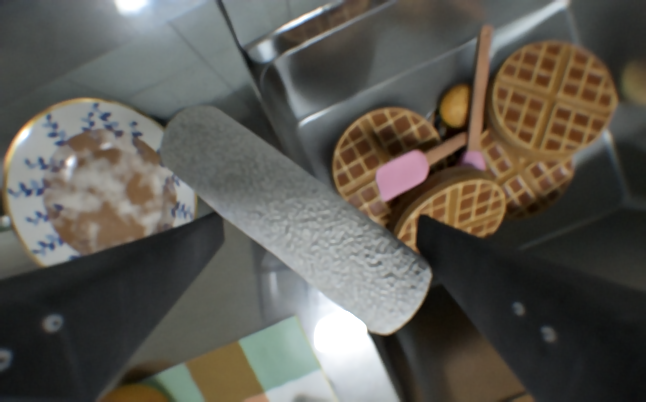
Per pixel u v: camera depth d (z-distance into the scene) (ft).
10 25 0.637
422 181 1.153
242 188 0.330
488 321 0.225
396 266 0.310
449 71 1.433
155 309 0.236
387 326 0.314
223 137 0.346
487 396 0.886
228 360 0.727
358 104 1.460
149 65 0.643
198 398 0.742
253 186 0.328
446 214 1.147
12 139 0.668
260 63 0.732
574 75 1.229
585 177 1.489
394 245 0.326
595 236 1.379
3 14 0.634
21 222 0.629
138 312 0.214
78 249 0.660
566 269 0.195
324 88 1.157
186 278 0.291
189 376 0.735
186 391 0.740
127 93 0.651
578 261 1.269
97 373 0.175
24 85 0.652
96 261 0.200
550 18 1.395
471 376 0.972
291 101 1.129
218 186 0.337
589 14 1.315
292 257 0.331
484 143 1.362
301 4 0.622
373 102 1.458
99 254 0.214
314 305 0.708
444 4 0.879
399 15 0.816
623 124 1.376
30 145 0.611
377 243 0.317
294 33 0.662
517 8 1.259
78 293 0.165
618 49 1.268
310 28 0.672
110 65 0.644
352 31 0.785
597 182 1.491
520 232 1.530
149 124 0.597
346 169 1.254
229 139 0.346
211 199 0.357
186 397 0.742
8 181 0.613
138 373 0.739
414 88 1.446
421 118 1.232
